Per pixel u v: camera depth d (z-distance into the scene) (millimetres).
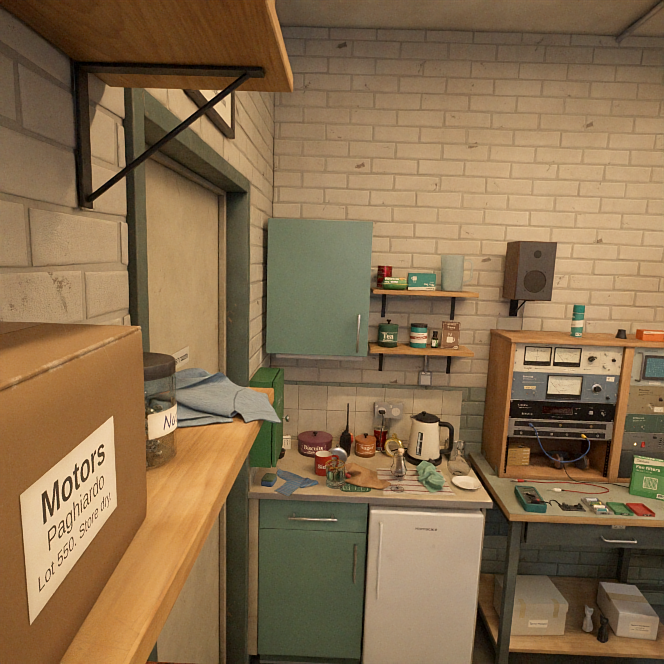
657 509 2000
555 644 2134
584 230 2366
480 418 2525
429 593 2028
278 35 531
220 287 1713
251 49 553
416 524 1981
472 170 2332
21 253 525
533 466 2340
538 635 2183
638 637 2183
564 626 2184
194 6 463
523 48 2243
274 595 2073
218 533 1856
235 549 1903
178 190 1265
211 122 1247
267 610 2085
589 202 2345
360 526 2015
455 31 2239
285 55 595
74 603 250
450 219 2372
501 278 2410
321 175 2350
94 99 666
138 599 283
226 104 1354
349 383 2513
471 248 2391
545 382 2181
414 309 2444
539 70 2256
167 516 374
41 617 217
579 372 2171
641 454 2221
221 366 1758
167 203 1190
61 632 237
